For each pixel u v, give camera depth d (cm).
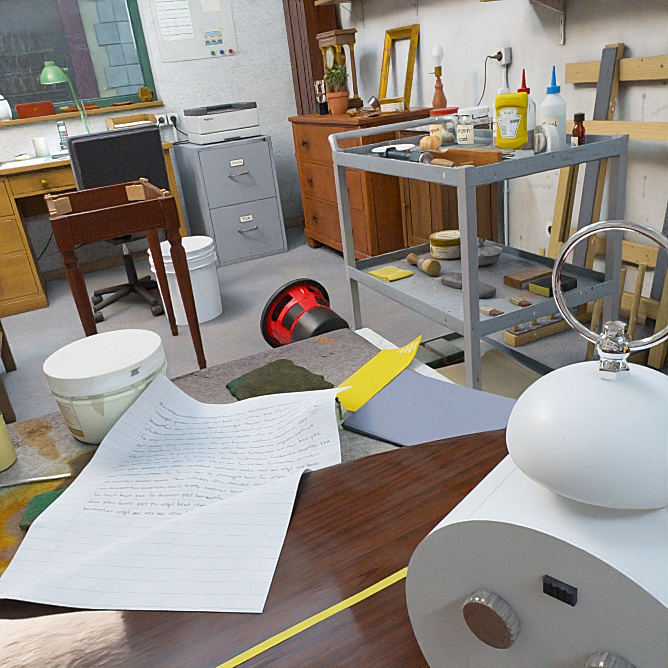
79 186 280.5
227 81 411.9
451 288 169.5
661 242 15.8
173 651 28.7
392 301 295.1
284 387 59.4
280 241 396.4
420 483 37.9
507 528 18.1
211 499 45.2
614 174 144.9
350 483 38.7
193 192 387.8
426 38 314.8
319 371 62.8
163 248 306.5
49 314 337.8
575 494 16.9
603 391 17.5
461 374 190.5
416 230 303.1
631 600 16.1
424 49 318.7
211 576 32.7
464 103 301.3
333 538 34.3
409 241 311.5
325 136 337.4
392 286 168.1
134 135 285.2
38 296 347.0
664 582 16.0
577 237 17.2
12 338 309.3
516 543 18.1
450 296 164.0
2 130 366.8
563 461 17.0
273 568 32.7
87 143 274.0
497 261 186.4
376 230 321.1
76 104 389.9
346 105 343.4
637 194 226.7
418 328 262.1
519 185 281.7
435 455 40.3
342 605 29.9
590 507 18.0
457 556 20.0
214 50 402.4
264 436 52.4
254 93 421.6
